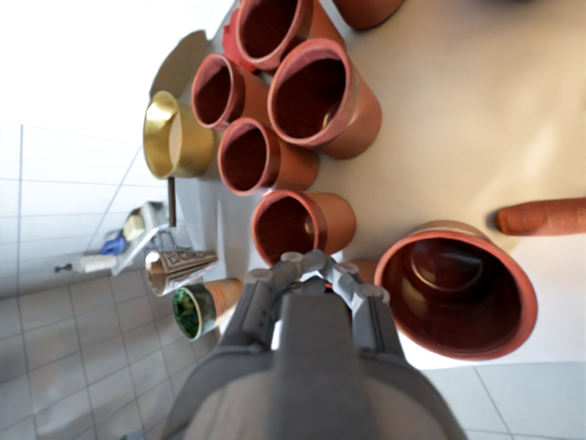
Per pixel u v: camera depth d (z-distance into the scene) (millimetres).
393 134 236
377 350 77
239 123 233
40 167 515
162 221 875
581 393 689
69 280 1289
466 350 133
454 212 210
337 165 277
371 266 234
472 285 200
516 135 182
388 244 247
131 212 862
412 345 240
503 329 130
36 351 1165
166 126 466
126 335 1453
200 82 276
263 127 213
